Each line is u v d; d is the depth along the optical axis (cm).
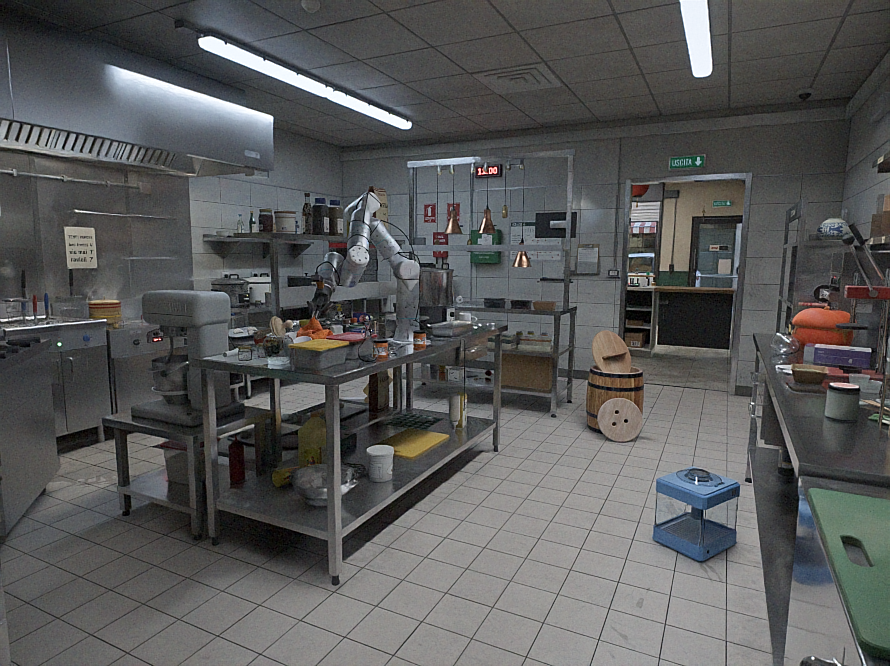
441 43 375.0
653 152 565.0
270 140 475.0
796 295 385.1
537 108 535.9
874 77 392.9
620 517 291.5
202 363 243.8
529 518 289.5
